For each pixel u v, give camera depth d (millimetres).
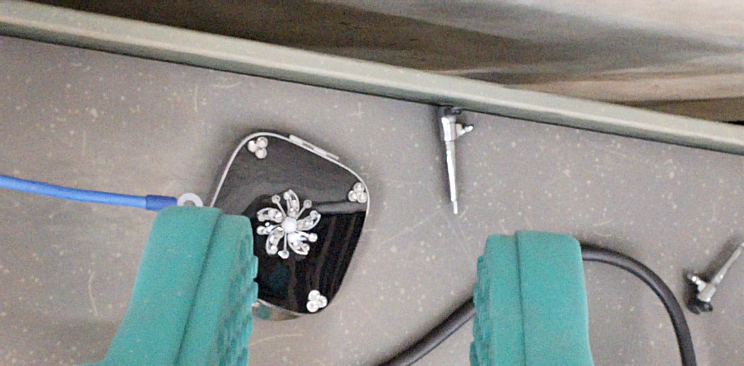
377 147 590
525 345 138
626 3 630
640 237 651
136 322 139
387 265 592
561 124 634
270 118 568
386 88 576
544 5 656
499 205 616
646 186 652
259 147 553
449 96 582
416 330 598
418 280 598
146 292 144
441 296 604
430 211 601
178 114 550
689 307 659
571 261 152
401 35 793
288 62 548
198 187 554
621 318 646
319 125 578
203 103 555
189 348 136
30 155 525
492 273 150
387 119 592
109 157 538
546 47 780
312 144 569
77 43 536
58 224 529
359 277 586
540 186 626
